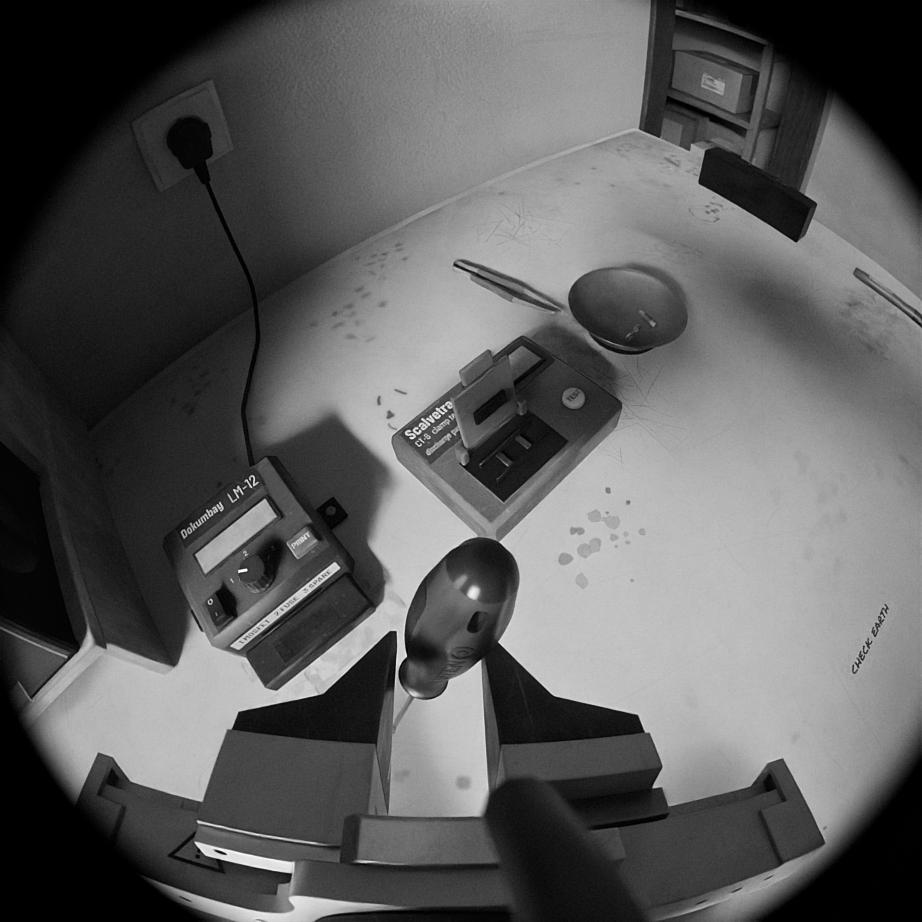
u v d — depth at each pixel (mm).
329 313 451
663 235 495
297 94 351
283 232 454
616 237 493
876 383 385
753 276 460
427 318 438
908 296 457
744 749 250
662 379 391
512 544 328
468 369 277
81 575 241
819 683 264
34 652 201
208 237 397
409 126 458
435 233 507
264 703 280
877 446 350
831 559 306
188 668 291
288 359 424
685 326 383
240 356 431
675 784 245
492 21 403
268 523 293
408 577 320
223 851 73
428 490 351
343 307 453
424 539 333
